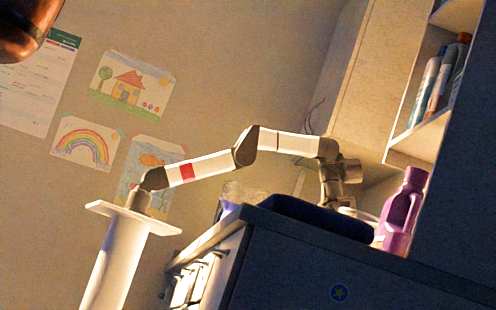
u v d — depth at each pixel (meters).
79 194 4.667
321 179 3.501
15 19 2.060
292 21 4.887
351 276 2.468
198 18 4.834
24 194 4.638
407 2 4.183
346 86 4.126
